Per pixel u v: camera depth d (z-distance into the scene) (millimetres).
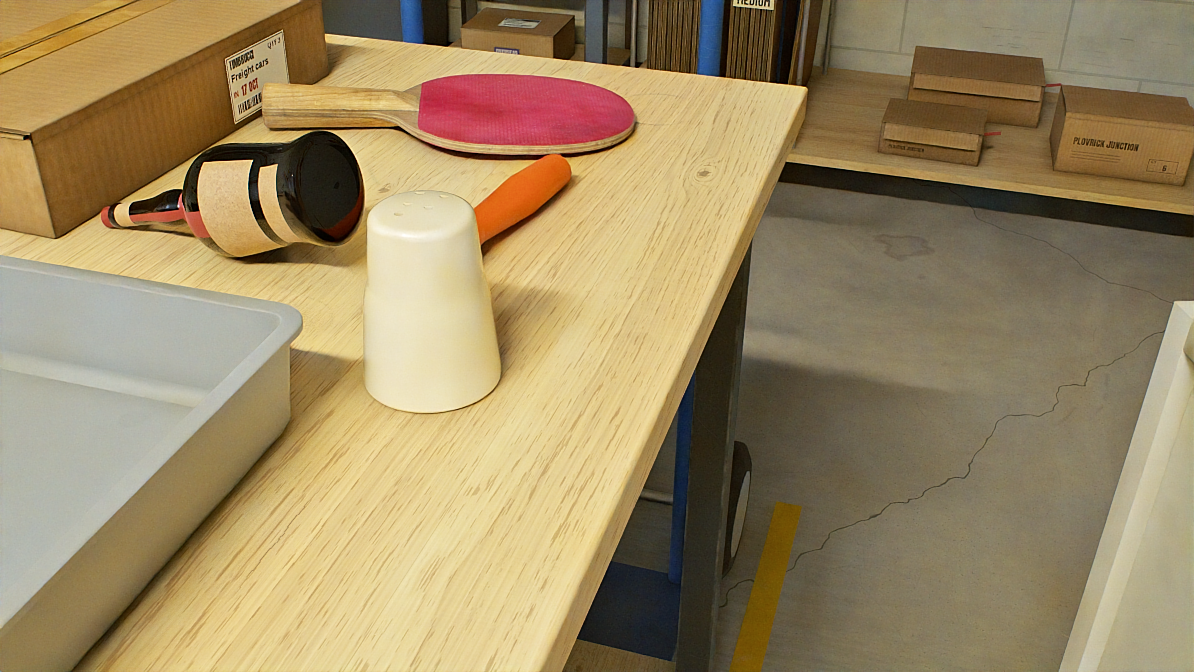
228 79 796
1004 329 2274
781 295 2379
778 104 876
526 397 540
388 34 3233
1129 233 2646
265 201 602
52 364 546
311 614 421
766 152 796
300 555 447
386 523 464
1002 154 2620
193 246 667
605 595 1628
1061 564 1701
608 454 504
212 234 621
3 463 488
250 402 472
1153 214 2735
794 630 1585
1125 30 2900
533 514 470
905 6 3032
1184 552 850
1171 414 846
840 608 1621
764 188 757
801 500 1822
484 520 466
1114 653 956
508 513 470
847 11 3083
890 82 3027
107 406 525
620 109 840
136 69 726
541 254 663
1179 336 819
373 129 823
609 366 564
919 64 2823
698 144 806
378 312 512
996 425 1999
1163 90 2943
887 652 1552
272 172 599
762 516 1788
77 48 761
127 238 675
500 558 447
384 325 512
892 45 3092
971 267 2494
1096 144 2489
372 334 520
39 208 663
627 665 1240
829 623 1596
